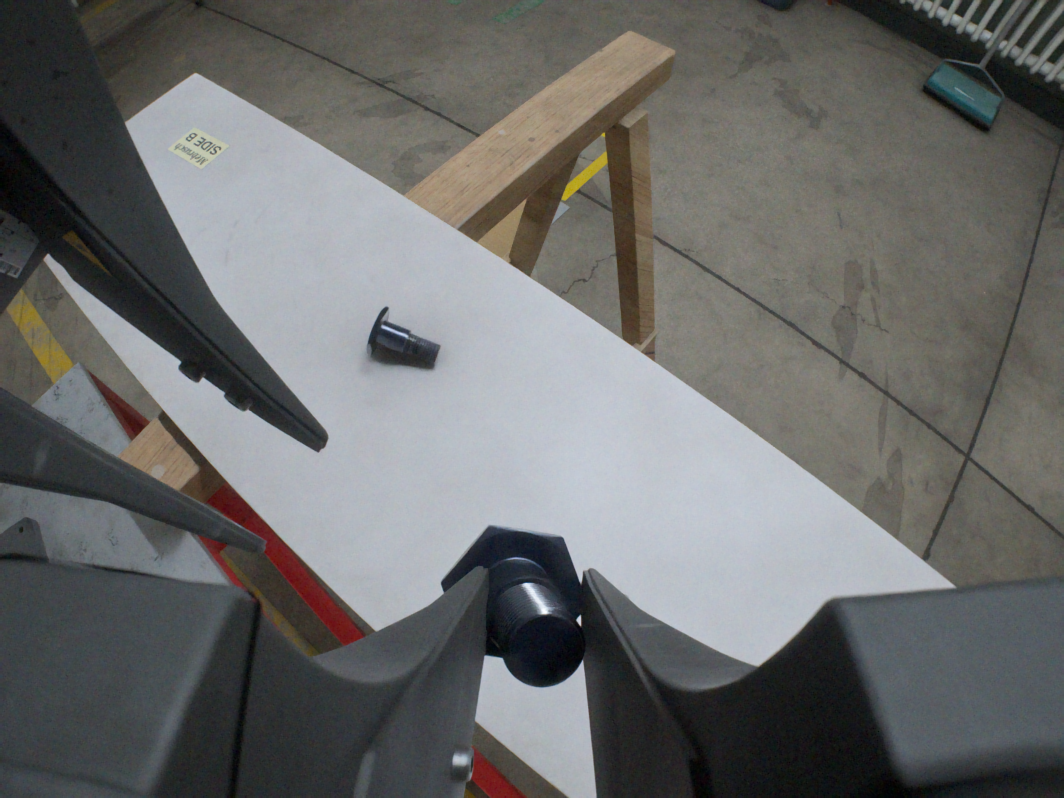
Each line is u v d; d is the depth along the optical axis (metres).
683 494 0.423
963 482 1.180
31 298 1.423
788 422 1.247
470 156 0.591
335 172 0.558
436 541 0.411
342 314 0.488
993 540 1.122
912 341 1.333
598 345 0.474
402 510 0.420
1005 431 1.230
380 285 0.500
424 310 0.489
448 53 1.794
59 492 0.107
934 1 1.684
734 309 1.367
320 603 0.904
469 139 1.610
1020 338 1.341
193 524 0.099
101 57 1.929
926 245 1.464
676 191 1.524
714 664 0.070
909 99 1.753
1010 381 1.287
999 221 1.519
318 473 0.432
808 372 1.298
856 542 0.404
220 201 0.548
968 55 1.809
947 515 1.150
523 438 0.442
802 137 1.631
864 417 1.250
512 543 0.156
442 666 0.081
